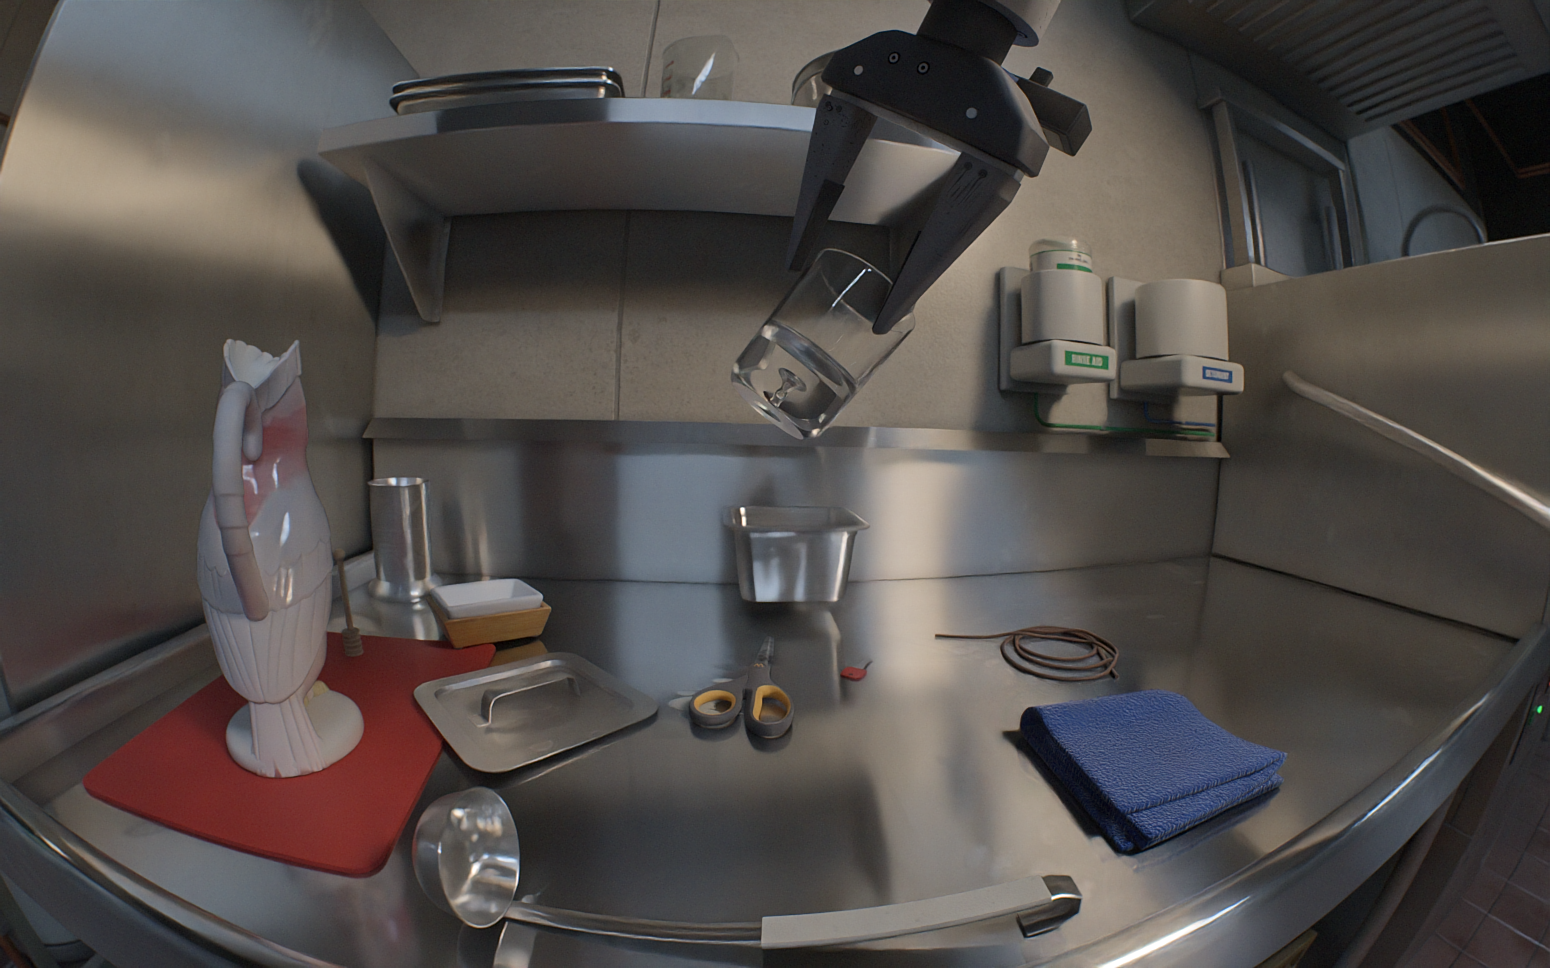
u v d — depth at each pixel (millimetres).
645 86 790
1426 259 489
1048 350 767
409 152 515
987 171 251
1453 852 321
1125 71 930
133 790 151
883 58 265
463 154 548
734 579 838
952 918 197
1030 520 913
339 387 647
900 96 264
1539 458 323
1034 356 805
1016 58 887
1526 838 474
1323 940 477
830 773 361
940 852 273
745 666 543
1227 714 385
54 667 162
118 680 214
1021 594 794
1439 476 495
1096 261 936
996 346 911
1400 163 1169
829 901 236
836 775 359
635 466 804
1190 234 974
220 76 296
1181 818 249
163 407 319
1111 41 922
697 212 818
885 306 312
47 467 179
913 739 407
